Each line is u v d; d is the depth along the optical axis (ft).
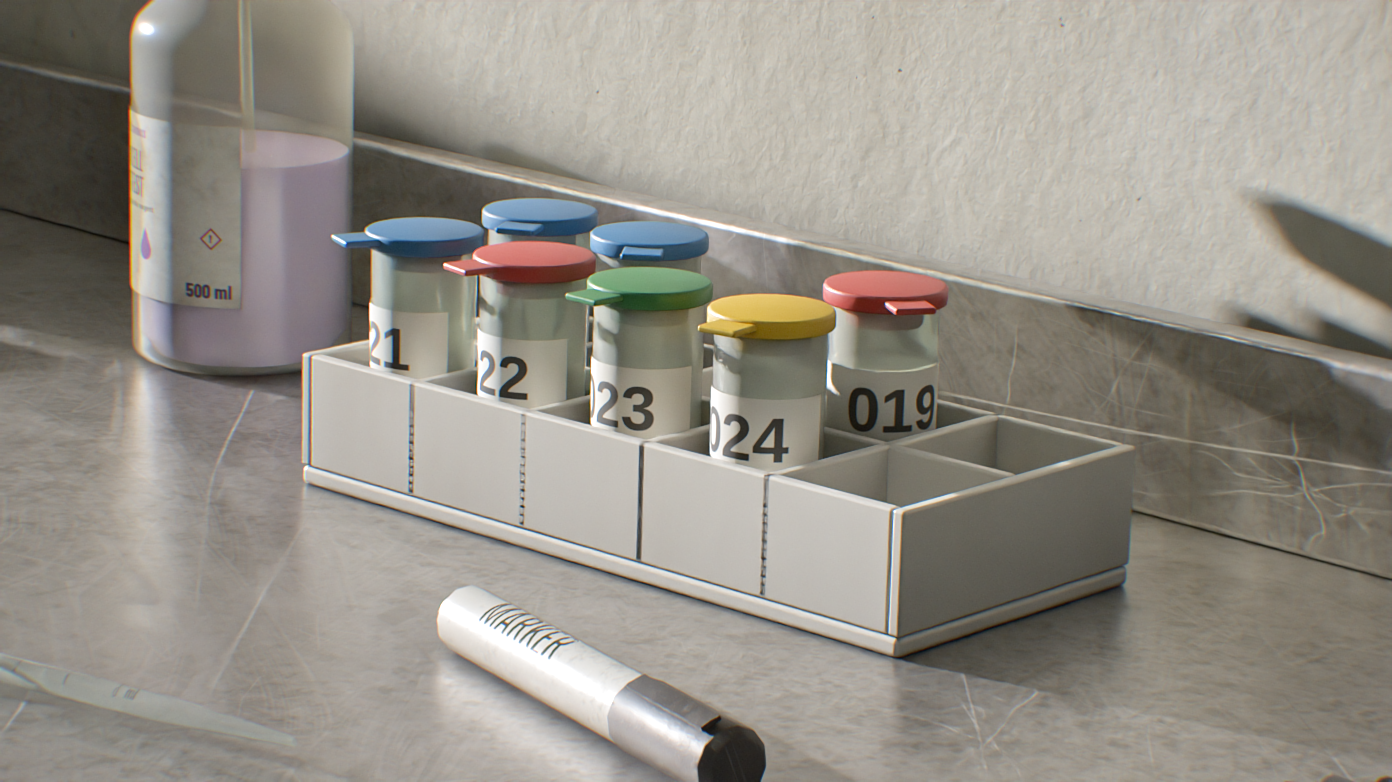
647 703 3.029
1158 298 3.805
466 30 4.447
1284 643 3.405
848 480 3.470
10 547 3.579
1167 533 3.732
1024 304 3.852
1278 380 3.649
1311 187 3.656
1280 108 3.667
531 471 3.594
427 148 4.485
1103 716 3.199
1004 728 3.162
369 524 3.685
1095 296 3.825
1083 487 3.481
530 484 3.597
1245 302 3.731
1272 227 3.695
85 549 3.579
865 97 4.033
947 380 3.940
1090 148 3.835
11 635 3.325
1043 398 3.854
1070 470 3.461
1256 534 3.695
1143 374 3.761
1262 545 3.701
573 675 3.116
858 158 4.053
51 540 3.604
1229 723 3.190
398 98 4.548
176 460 3.887
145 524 3.664
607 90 4.300
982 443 3.607
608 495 3.531
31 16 5.026
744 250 4.112
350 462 3.762
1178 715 3.206
